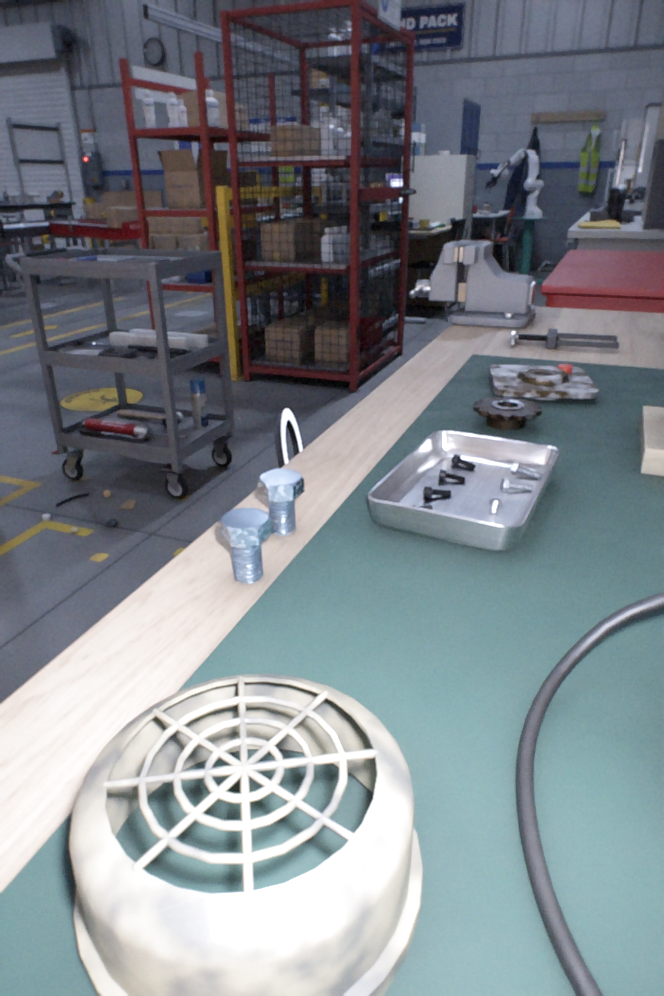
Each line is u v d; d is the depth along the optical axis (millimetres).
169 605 402
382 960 206
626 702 319
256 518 412
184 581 426
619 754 291
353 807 268
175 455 2507
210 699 274
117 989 199
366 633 370
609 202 3577
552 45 7878
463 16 8064
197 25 4922
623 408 723
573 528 478
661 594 318
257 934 177
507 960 215
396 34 3678
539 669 341
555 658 349
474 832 257
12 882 240
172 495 2633
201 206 3956
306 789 213
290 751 294
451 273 1172
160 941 177
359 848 195
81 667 352
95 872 193
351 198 3499
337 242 3833
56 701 329
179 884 239
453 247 1123
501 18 7934
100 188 10816
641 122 7241
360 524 487
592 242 3186
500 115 8336
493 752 292
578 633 368
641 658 348
